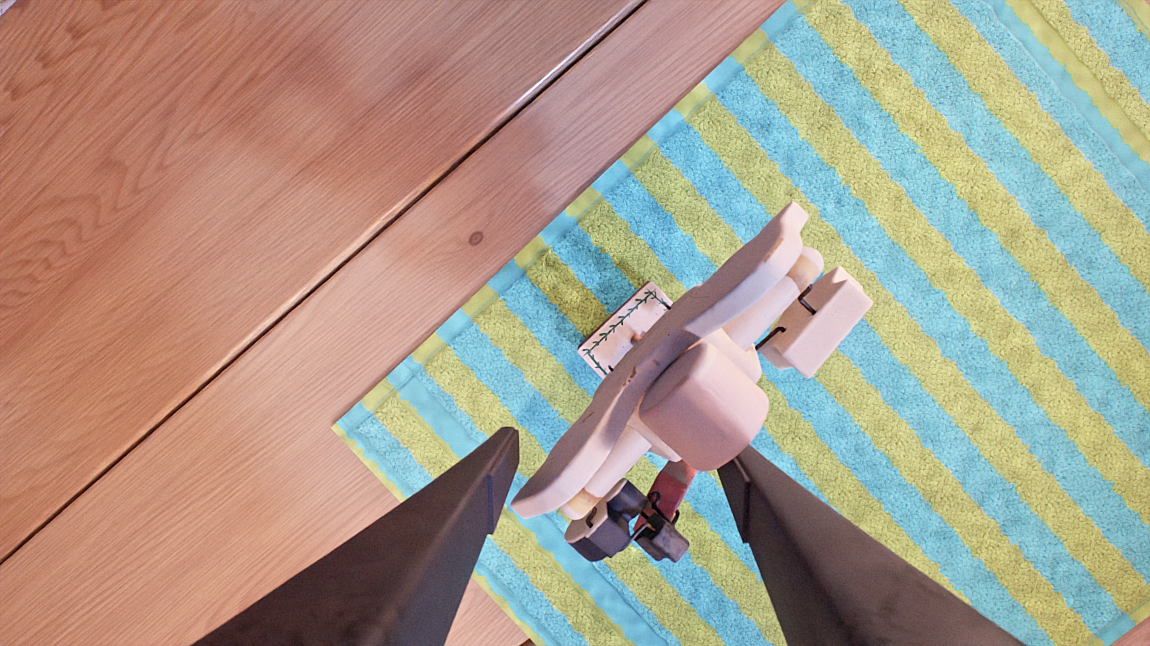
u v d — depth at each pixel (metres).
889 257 0.287
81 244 0.307
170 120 0.299
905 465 0.296
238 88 0.296
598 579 0.308
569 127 0.291
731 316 0.111
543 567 0.309
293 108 0.296
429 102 0.293
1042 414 0.290
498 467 0.116
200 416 0.313
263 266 0.304
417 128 0.294
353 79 0.293
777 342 0.149
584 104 0.290
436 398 0.302
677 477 0.166
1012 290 0.286
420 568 0.076
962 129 0.280
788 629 0.082
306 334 0.306
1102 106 0.276
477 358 0.300
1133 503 0.293
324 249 0.302
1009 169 0.280
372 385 0.307
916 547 0.299
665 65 0.286
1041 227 0.282
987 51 0.276
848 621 0.064
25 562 0.325
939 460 0.295
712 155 0.286
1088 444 0.291
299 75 0.294
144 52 0.296
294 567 0.319
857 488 0.298
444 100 0.292
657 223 0.290
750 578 0.304
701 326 0.118
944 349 0.290
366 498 0.313
